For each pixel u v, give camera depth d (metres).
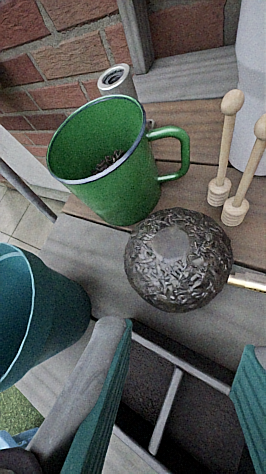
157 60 0.323
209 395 0.129
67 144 0.197
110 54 0.366
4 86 0.568
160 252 0.153
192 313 0.171
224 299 0.166
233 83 0.246
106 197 0.167
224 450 0.117
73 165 0.211
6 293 0.193
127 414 0.134
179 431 0.128
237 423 0.119
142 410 0.139
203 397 0.129
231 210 0.164
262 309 0.154
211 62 0.274
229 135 0.125
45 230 1.497
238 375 0.062
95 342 0.058
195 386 0.133
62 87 0.484
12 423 1.054
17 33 0.401
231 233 0.183
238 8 0.250
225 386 0.108
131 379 0.149
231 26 0.267
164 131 0.149
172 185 0.226
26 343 0.109
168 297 0.151
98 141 0.216
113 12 0.305
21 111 0.648
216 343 0.157
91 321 0.203
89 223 0.252
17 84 0.539
